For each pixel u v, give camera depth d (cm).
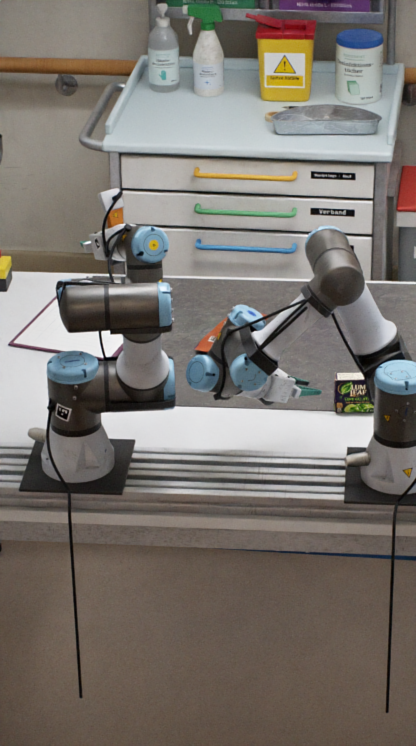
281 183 419.1
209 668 403.0
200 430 349.7
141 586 430.0
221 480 327.8
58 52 478.7
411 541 323.2
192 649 408.9
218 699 393.7
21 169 496.1
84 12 472.5
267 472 328.9
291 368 369.6
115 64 469.3
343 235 317.7
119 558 440.0
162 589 428.8
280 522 322.7
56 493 325.7
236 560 438.4
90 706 392.5
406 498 319.4
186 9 435.6
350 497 320.0
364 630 413.8
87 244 337.0
